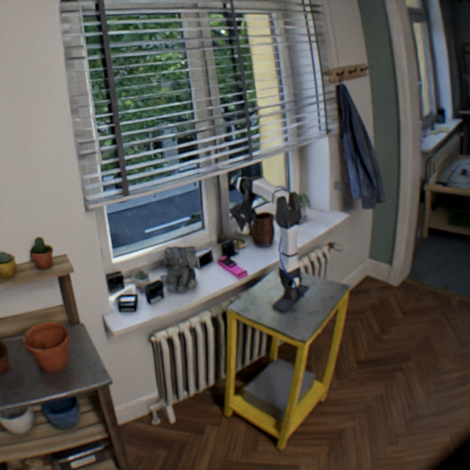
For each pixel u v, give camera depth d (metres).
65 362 0.867
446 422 0.509
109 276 1.384
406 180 1.694
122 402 1.213
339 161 1.793
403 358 1.038
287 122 1.938
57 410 0.951
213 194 1.684
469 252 1.556
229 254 1.534
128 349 1.244
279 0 1.977
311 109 1.860
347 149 1.689
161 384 1.236
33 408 0.965
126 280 1.474
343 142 1.717
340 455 0.663
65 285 1.115
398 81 1.734
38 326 0.955
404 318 1.329
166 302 1.242
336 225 1.574
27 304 1.113
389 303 1.532
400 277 1.666
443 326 1.081
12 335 1.045
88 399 1.020
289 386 1.037
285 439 0.816
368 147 1.602
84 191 1.223
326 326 1.584
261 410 1.005
